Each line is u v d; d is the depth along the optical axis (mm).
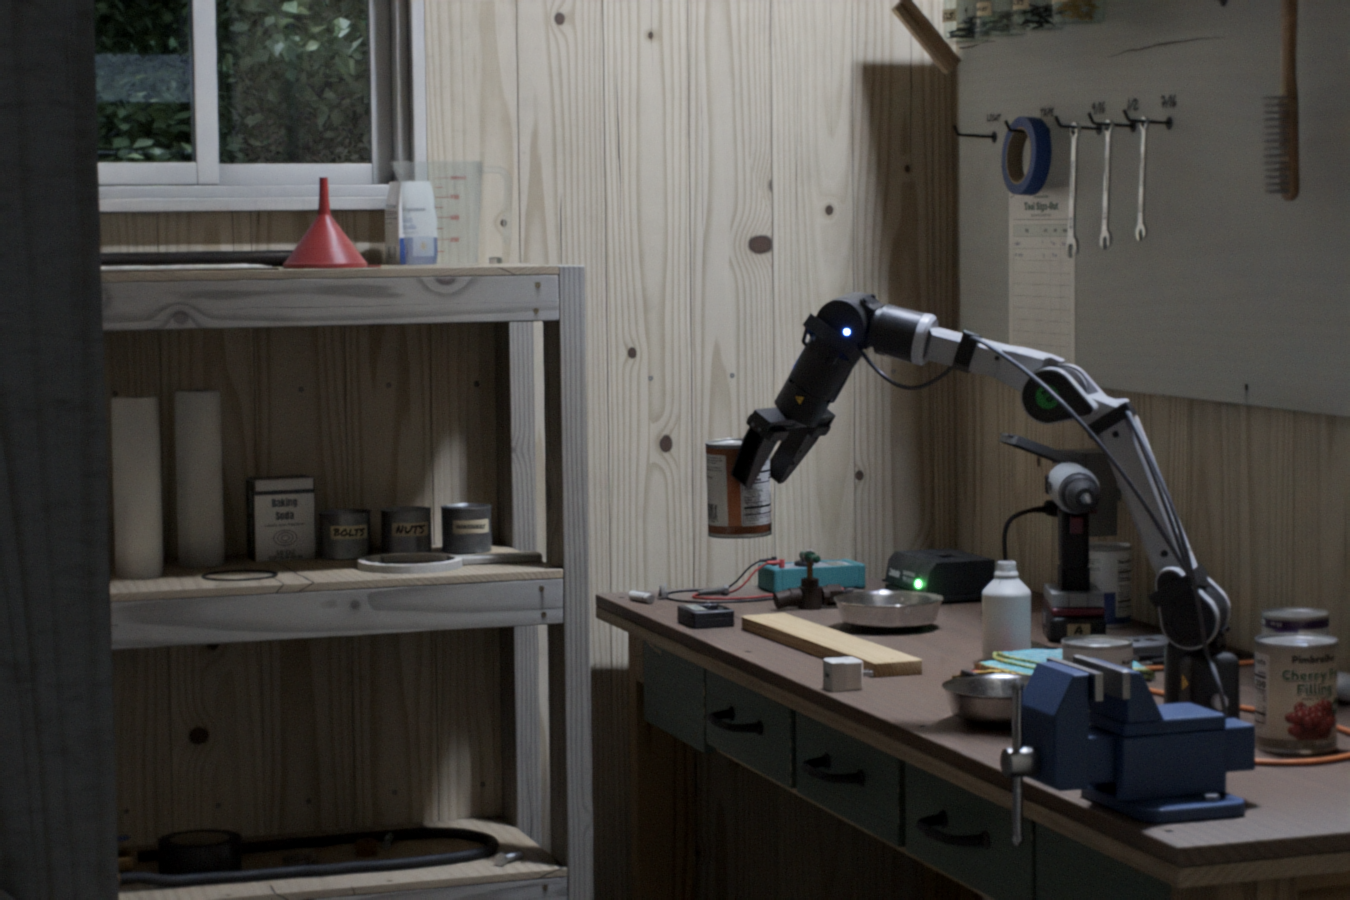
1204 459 3585
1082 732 2505
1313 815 2529
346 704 4055
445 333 4061
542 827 4166
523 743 4051
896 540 4317
